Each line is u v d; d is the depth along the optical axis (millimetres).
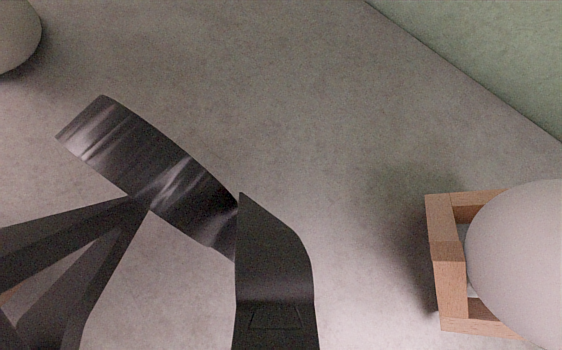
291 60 224
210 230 130
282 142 206
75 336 101
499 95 251
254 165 199
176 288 173
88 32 205
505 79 237
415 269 197
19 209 171
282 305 71
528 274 117
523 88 234
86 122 112
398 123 224
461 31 228
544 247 115
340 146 212
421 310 191
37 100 188
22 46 180
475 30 222
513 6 196
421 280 196
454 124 231
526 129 241
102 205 118
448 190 216
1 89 187
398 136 221
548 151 239
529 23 198
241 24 225
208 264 179
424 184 214
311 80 222
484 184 222
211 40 218
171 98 202
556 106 230
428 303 193
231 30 223
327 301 184
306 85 220
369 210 203
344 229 197
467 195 188
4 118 182
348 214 200
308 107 216
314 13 238
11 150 178
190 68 210
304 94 218
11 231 89
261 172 198
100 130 108
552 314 113
